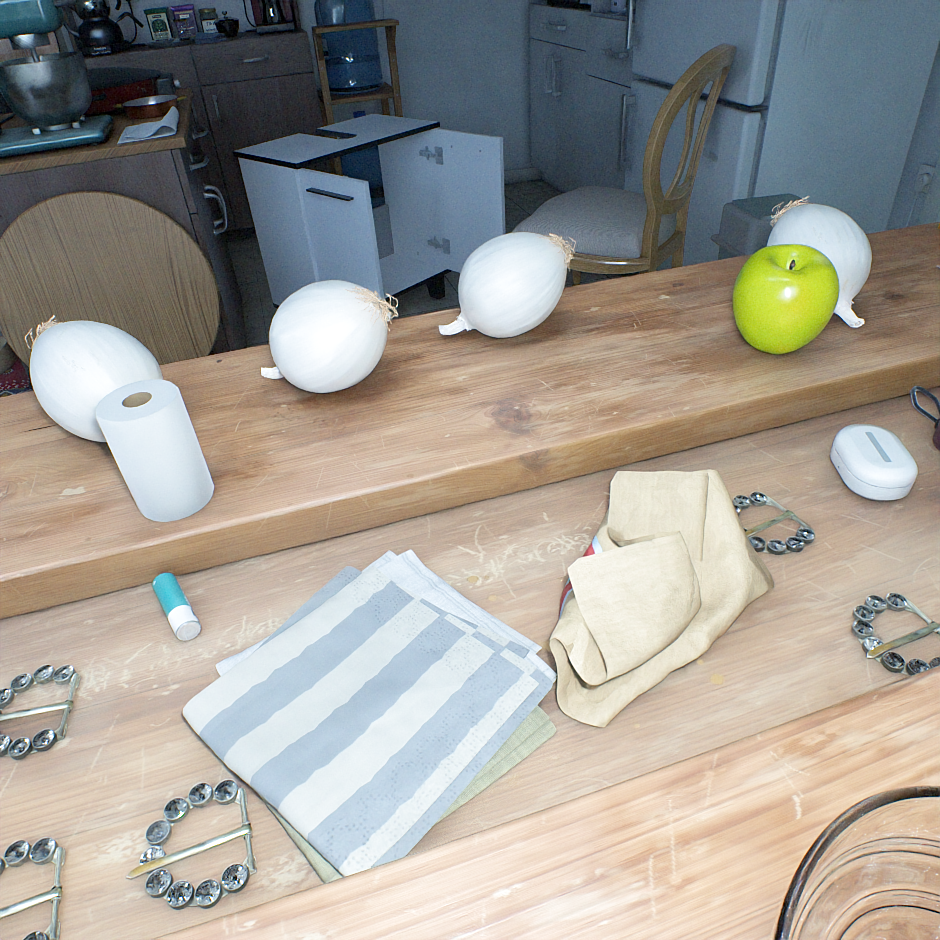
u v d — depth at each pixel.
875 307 0.599
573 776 0.319
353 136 2.244
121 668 0.383
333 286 0.486
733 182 1.986
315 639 0.371
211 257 1.758
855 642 0.367
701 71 1.643
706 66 1.645
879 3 1.784
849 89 1.906
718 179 2.048
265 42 2.801
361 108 3.423
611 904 0.244
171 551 0.421
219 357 0.595
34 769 0.336
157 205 1.620
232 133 2.959
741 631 0.378
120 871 0.295
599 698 0.343
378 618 0.384
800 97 1.877
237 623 0.404
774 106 1.870
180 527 0.421
